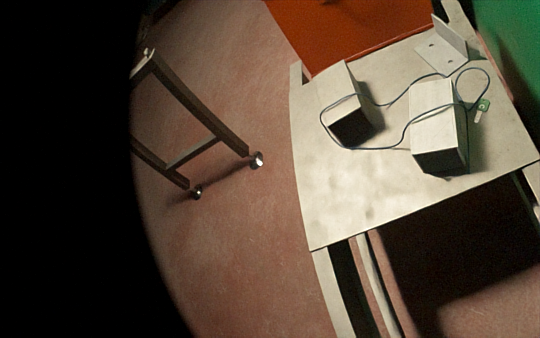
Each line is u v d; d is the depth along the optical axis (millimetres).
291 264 905
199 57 1393
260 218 974
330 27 985
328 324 821
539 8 669
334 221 594
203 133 1142
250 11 1541
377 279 778
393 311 751
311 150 668
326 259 561
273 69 1308
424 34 820
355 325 544
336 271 592
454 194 628
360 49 1117
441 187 634
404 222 1000
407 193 627
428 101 630
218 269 852
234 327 751
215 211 967
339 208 607
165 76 590
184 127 1157
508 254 958
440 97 634
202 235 908
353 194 623
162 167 778
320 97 638
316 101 730
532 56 835
